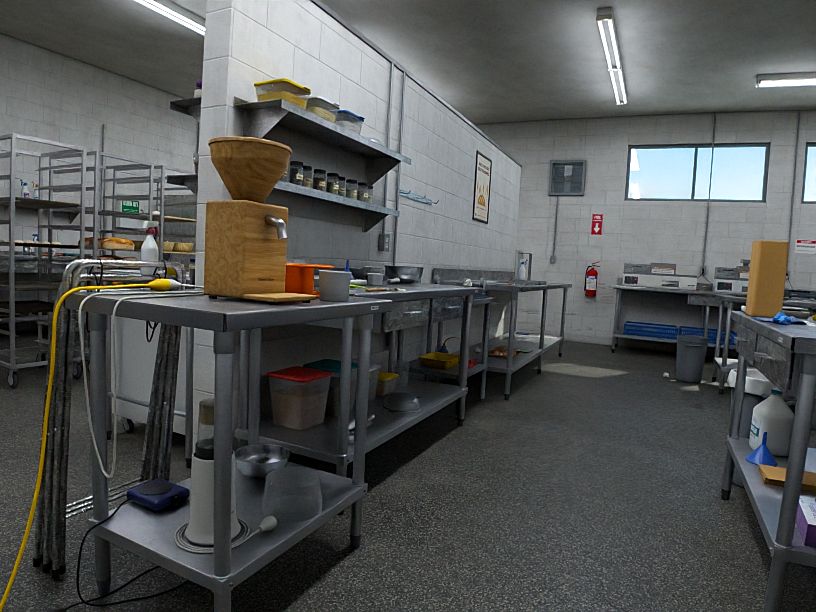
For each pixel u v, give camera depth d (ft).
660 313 23.610
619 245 24.238
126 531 4.546
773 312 6.371
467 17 15.257
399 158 9.747
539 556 5.969
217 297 4.861
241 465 5.754
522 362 14.180
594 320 24.915
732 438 7.586
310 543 5.993
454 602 5.049
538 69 18.961
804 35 14.367
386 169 10.158
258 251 4.627
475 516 6.900
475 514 6.958
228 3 6.828
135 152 22.686
